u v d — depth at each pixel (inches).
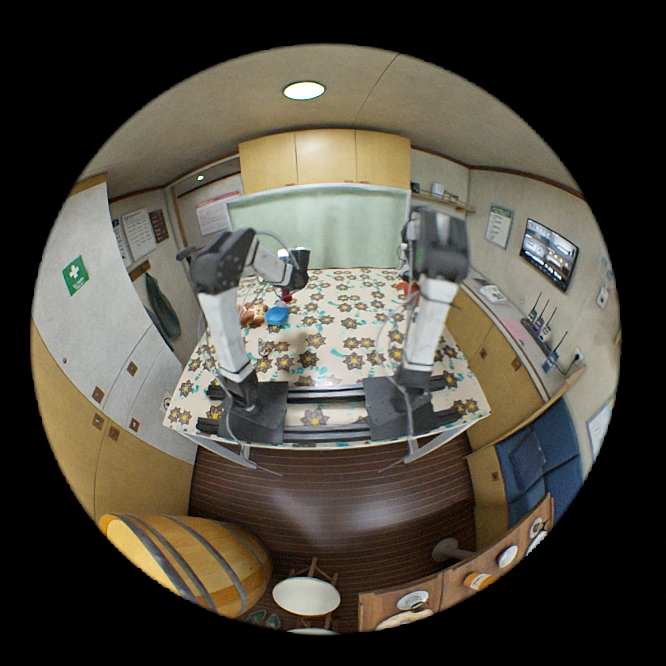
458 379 21.87
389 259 47.21
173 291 59.41
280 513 33.42
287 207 37.40
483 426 35.44
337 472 42.65
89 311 12.87
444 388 20.80
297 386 21.31
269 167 34.91
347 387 20.93
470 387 20.61
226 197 76.51
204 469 40.37
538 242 20.14
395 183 38.62
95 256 11.80
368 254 47.11
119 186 12.86
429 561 16.53
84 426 8.11
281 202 36.24
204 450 45.23
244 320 31.04
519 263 31.67
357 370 24.53
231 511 31.81
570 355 15.36
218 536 15.72
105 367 17.05
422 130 21.11
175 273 59.31
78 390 8.93
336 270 48.27
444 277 11.04
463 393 20.15
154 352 32.79
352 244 44.44
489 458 27.69
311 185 32.62
